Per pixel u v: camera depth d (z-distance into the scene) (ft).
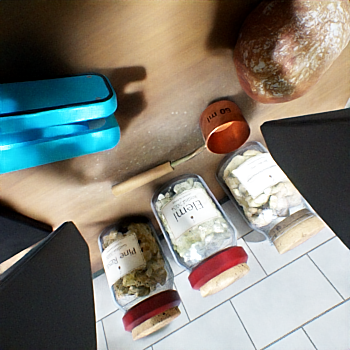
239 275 0.853
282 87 0.636
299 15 0.530
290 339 1.053
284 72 0.597
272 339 1.070
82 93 0.482
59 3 0.431
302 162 0.178
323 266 1.154
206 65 0.678
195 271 0.858
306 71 0.593
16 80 0.482
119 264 0.993
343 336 1.013
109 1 0.461
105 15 0.475
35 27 0.441
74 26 0.466
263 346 1.067
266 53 0.579
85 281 0.219
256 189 0.967
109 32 0.502
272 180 0.955
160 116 0.748
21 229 0.798
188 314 1.213
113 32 0.505
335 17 0.543
